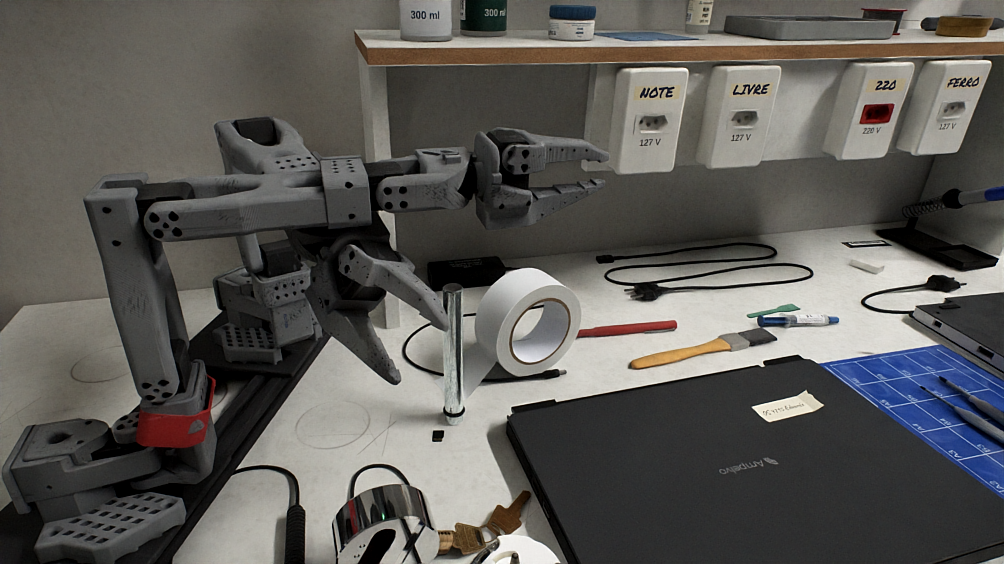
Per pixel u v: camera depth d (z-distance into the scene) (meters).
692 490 0.496
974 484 0.512
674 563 0.434
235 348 0.616
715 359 0.714
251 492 0.516
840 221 1.110
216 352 0.639
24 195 0.736
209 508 0.501
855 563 0.439
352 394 0.639
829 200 1.081
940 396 0.658
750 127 0.709
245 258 0.558
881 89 0.735
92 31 0.682
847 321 0.802
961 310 0.789
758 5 0.881
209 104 0.745
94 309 0.785
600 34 0.755
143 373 0.384
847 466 0.526
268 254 0.565
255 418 0.563
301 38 0.740
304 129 0.787
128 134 0.736
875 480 0.512
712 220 1.031
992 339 0.726
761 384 0.630
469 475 0.539
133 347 0.374
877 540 0.458
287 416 0.605
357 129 0.805
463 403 0.629
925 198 1.121
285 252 0.573
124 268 0.359
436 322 0.370
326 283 0.404
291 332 0.604
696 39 0.726
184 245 0.812
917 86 0.786
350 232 0.405
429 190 0.392
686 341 0.748
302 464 0.547
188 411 0.411
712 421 0.575
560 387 0.658
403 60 0.593
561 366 0.693
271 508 0.502
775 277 0.917
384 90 0.630
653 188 0.971
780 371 0.652
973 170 1.035
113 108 0.720
